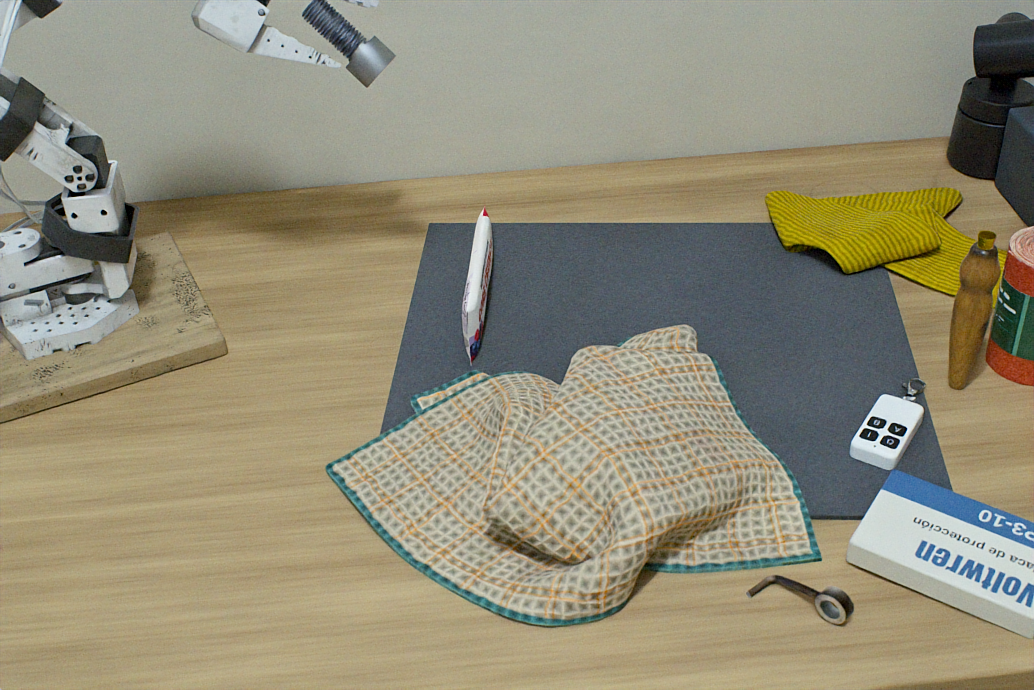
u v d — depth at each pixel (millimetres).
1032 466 805
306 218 1090
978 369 887
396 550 765
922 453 813
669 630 711
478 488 791
